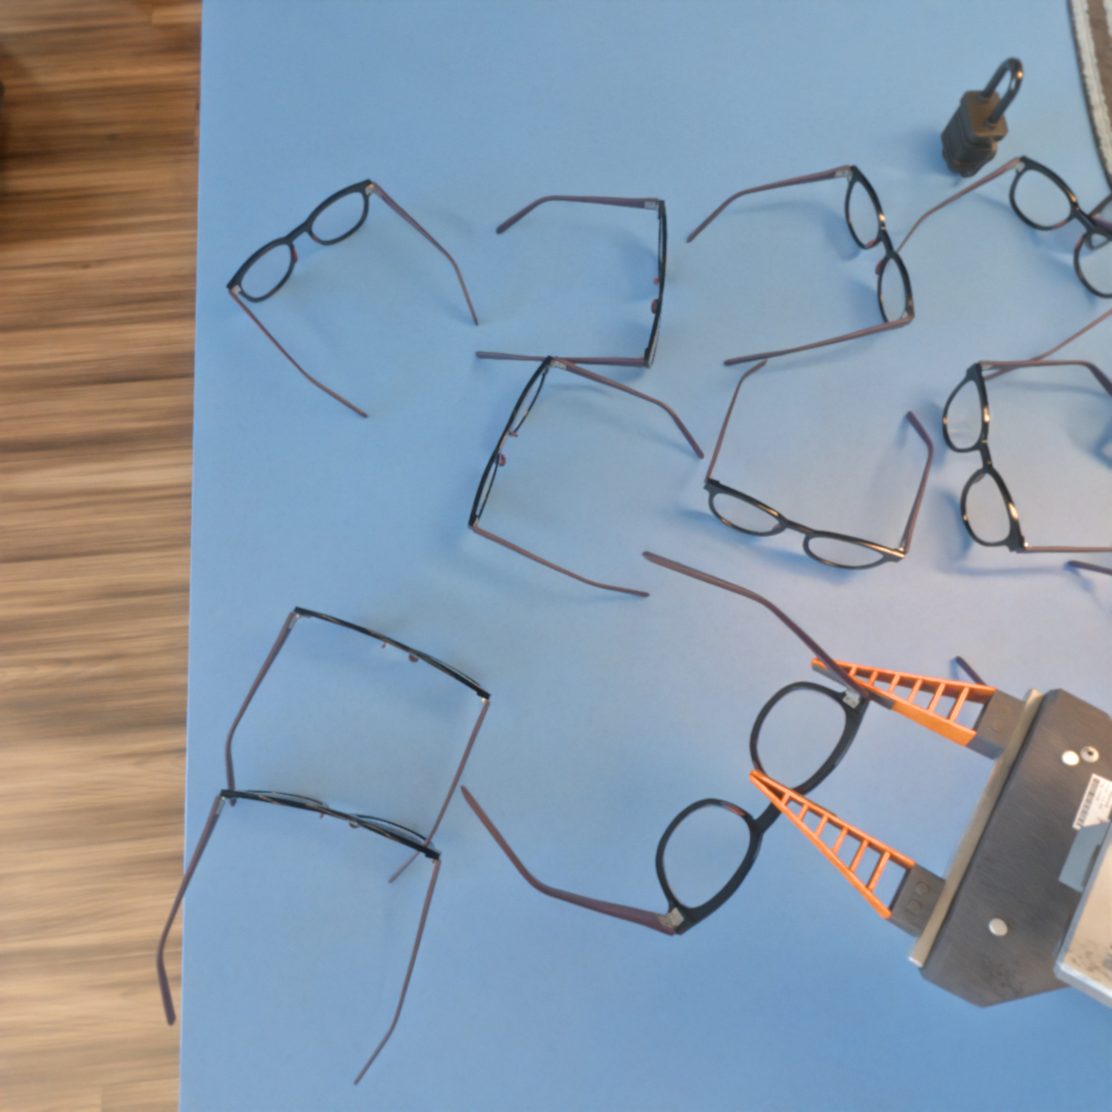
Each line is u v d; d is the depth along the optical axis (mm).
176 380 1451
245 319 576
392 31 656
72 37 1687
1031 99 638
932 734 492
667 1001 448
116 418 1428
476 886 466
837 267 591
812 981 452
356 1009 447
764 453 547
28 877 1204
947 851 472
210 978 451
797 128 629
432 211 604
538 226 601
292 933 458
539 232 599
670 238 598
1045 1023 446
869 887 291
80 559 1351
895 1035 444
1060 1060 441
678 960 455
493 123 629
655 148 623
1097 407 558
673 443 549
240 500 535
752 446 548
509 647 507
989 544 510
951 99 638
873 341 573
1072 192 557
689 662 505
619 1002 448
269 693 498
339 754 487
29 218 1553
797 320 578
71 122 1622
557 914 461
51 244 1535
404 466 543
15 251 1530
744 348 571
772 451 547
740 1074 438
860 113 634
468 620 512
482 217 603
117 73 1659
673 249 595
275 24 658
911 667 504
